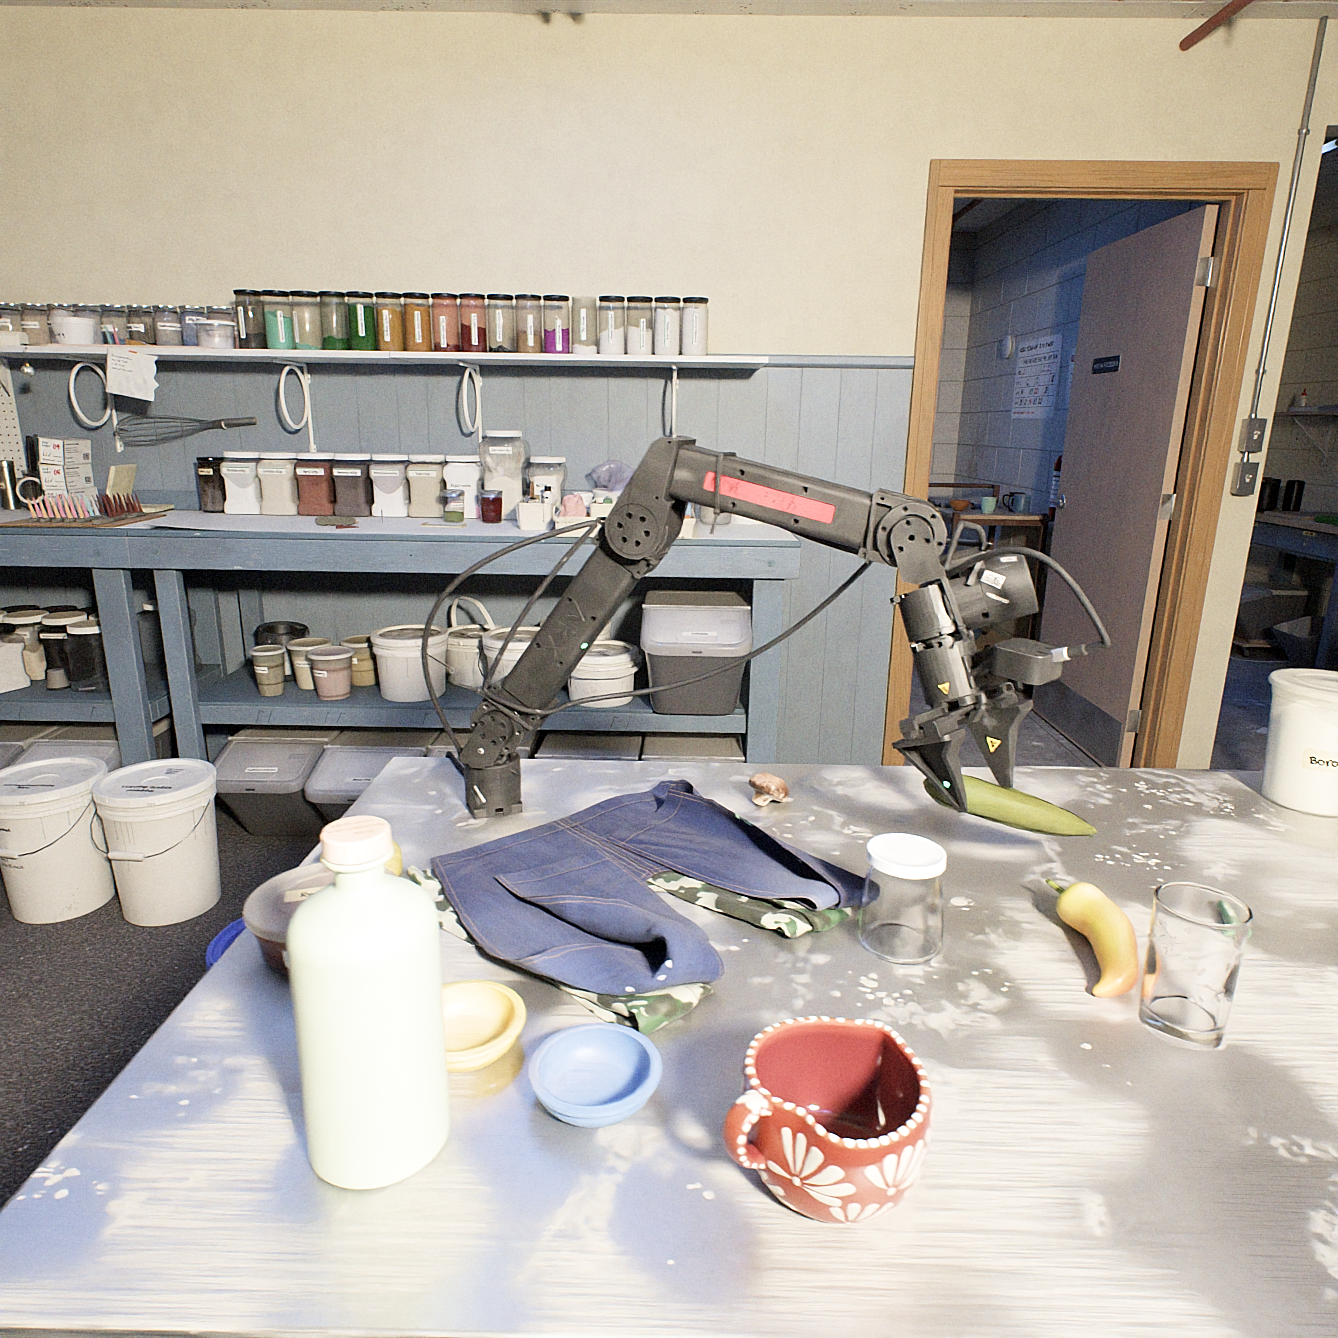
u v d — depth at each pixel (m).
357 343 2.778
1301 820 1.000
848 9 2.670
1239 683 4.843
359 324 2.761
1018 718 0.844
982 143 2.797
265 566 2.558
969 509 4.658
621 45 2.741
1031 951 0.743
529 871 0.845
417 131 2.810
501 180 2.843
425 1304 0.440
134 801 2.279
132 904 2.382
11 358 2.996
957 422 6.007
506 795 0.976
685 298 2.761
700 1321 0.434
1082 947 0.749
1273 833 0.967
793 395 2.991
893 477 3.056
